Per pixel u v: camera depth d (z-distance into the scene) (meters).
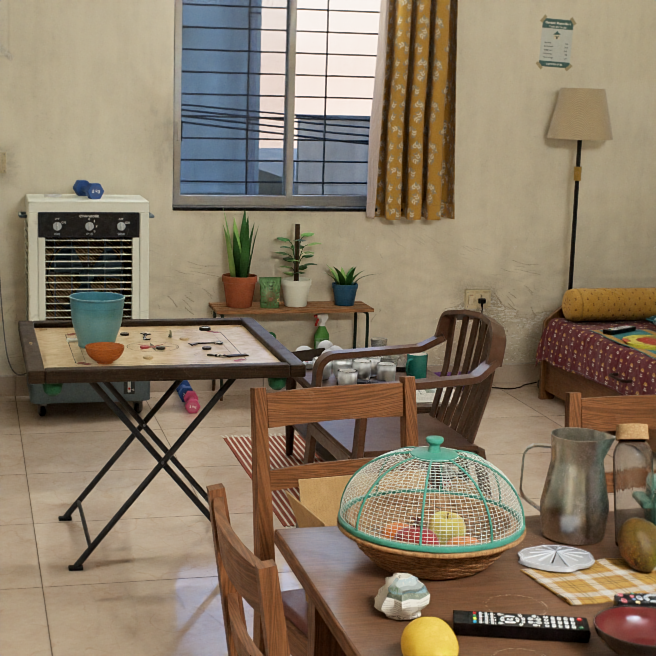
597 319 6.666
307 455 4.665
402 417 3.098
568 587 2.225
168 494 5.153
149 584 4.244
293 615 2.821
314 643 2.427
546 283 7.209
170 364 4.269
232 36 6.679
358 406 3.055
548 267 7.195
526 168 7.062
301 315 6.909
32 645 3.770
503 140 7.003
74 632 3.866
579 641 2.010
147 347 4.498
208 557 4.496
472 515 2.425
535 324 7.237
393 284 7.000
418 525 2.269
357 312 6.980
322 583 2.218
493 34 6.886
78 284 6.488
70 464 5.505
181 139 6.726
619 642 1.899
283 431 6.114
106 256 6.371
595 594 2.199
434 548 2.167
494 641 2.009
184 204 6.759
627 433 2.415
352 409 3.049
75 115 6.453
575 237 6.997
